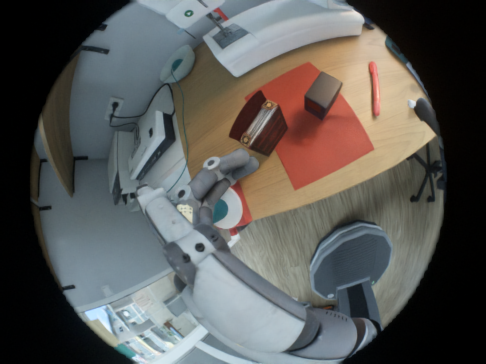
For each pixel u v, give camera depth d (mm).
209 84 261
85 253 311
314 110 139
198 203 90
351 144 141
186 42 272
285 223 911
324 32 89
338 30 69
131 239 671
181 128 314
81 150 400
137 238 716
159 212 50
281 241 931
